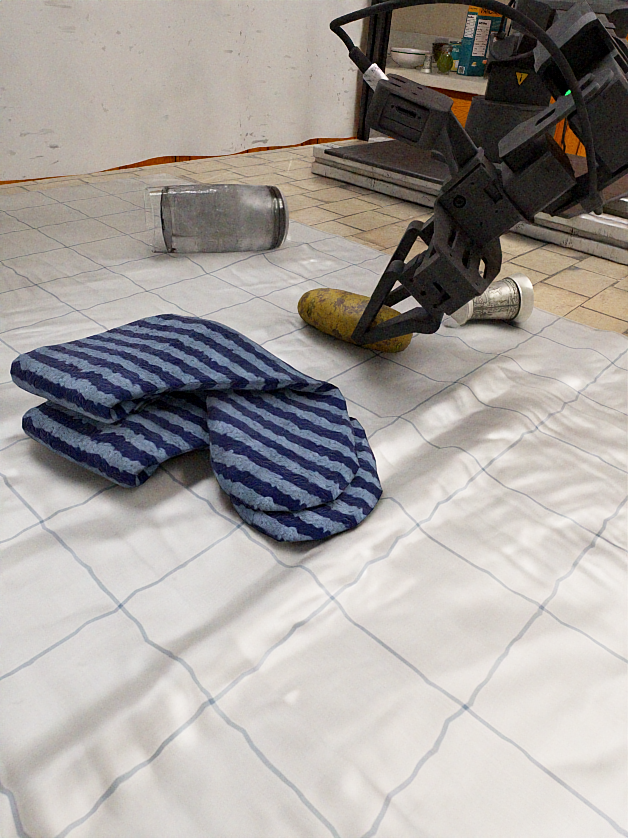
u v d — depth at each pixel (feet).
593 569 1.009
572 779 0.732
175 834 0.653
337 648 0.856
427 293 1.338
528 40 2.484
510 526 1.085
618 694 0.830
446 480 1.145
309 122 3.896
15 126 2.580
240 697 0.783
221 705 0.771
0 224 2.187
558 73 1.314
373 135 4.016
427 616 0.913
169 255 2.059
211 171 3.072
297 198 2.777
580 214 2.399
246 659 0.813
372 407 1.376
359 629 0.885
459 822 0.684
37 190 2.566
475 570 0.995
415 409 1.338
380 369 1.522
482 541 1.051
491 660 0.859
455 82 7.175
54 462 1.138
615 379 1.571
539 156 1.246
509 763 0.742
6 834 0.626
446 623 0.905
